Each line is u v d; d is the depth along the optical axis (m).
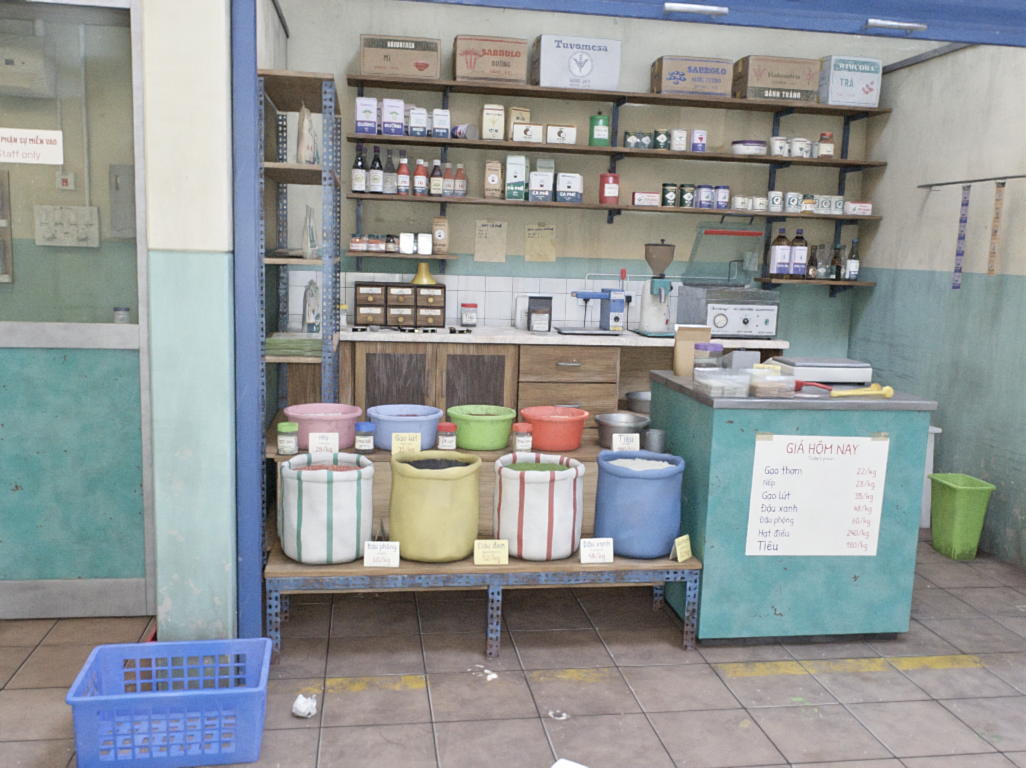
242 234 2.587
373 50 4.673
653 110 5.184
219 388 2.539
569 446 3.393
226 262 2.497
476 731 2.561
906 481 3.159
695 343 3.374
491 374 4.692
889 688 2.906
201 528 2.590
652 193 5.026
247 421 2.668
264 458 3.551
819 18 2.736
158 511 2.565
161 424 2.531
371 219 5.041
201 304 2.499
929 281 4.774
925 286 4.808
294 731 2.528
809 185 5.389
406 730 2.554
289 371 4.542
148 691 2.721
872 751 2.529
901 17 2.792
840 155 5.390
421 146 5.022
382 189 4.821
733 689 2.861
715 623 3.131
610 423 3.427
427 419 3.275
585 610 3.448
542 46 4.783
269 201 4.045
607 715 2.674
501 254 5.175
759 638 3.198
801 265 5.210
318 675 2.858
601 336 4.830
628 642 3.180
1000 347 4.235
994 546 4.262
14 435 3.095
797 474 3.092
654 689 2.844
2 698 2.651
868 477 3.134
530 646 3.119
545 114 5.097
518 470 3.140
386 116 4.745
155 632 3.012
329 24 4.857
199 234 2.470
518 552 3.044
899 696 2.855
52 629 3.122
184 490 2.567
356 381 4.595
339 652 3.024
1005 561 4.185
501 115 4.842
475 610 3.412
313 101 3.960
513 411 3.433
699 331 3.515
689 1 2.688
